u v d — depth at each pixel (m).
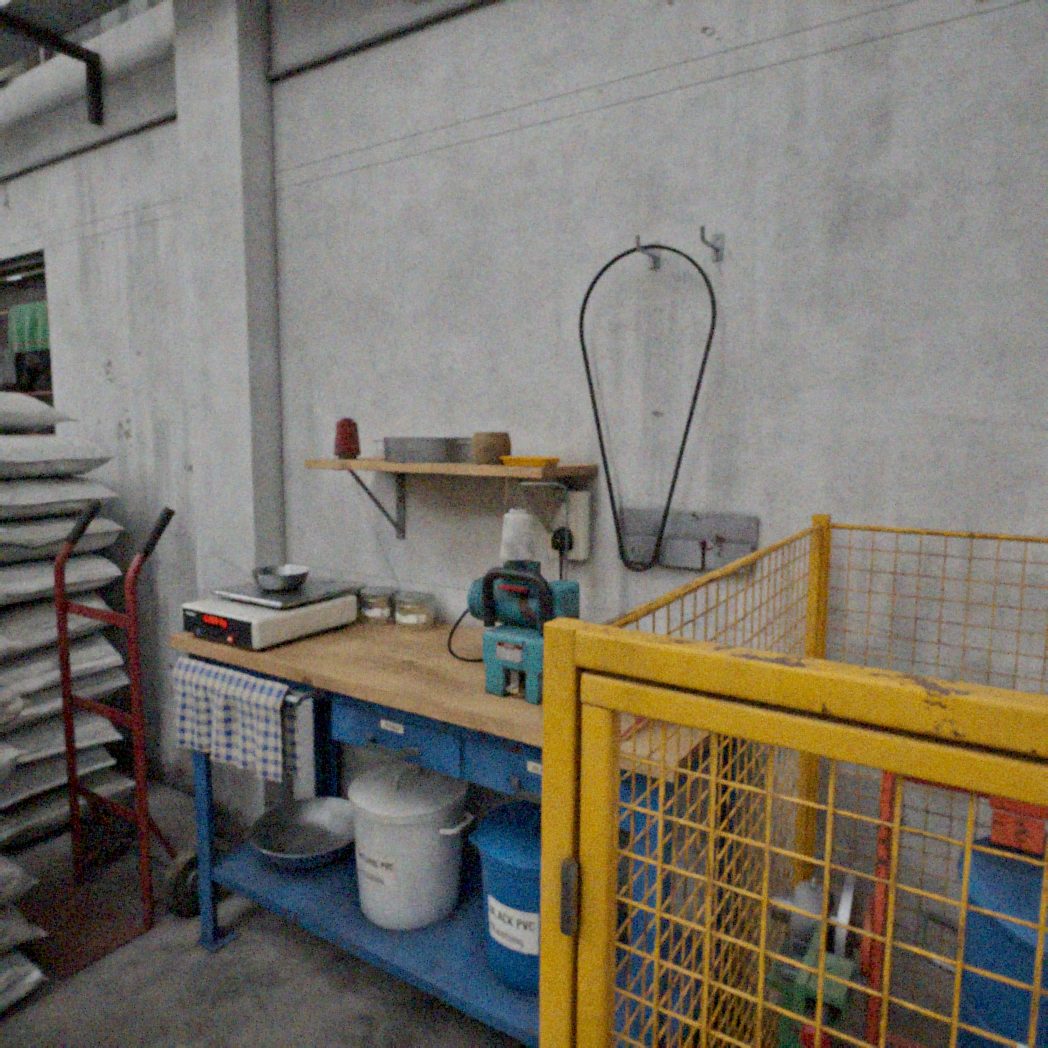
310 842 2.117
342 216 2.150
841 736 0.491
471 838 1.688
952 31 1.328
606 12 1.669
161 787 2.912
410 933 1.742
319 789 2.356
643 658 0.560
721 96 1.552
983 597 1.383
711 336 1.554
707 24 1.554
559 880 0.620
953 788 0.908
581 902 0.613
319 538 2.326
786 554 1.567
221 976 1.906
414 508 2.106
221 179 2.237
